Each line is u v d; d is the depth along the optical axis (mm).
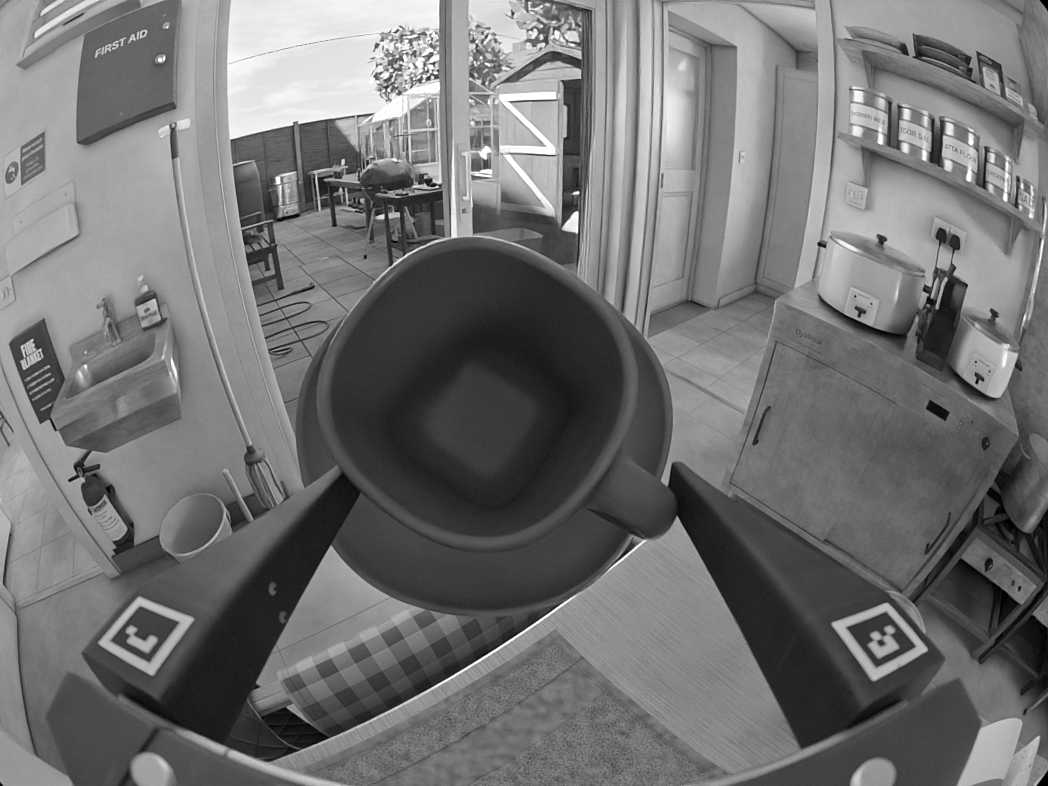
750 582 76
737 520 91
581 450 133
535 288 129
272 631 69
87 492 922
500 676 300
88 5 278
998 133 560
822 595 60
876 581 1074
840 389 1080
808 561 71
